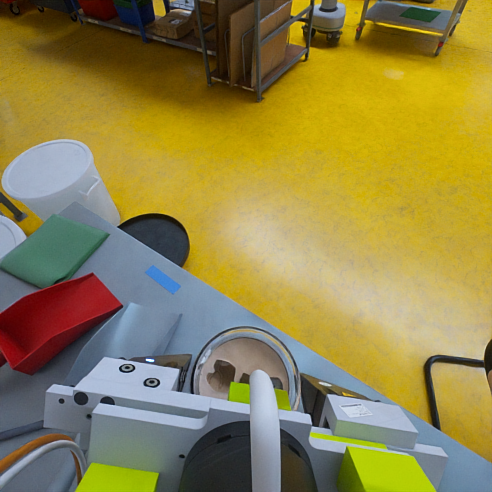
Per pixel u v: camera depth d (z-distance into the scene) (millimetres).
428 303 1511
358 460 120
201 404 139
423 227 1771
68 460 419
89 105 2762
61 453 476
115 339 562
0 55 3498
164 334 569
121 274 654
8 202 1910
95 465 127
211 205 1975
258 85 2494
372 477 113
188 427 126
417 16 2899
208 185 2081
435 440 454
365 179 2018
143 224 1763
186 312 595
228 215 1918
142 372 157
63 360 558
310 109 2507
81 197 1558
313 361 529
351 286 1590
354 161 2123
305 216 1874
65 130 2562
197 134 2414
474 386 1293
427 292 1544
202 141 2359
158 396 139
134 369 158
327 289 1589
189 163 2223
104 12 3543
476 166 2020
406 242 1720
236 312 589
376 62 2867
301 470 111
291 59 2798
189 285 629
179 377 172
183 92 2785
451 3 3510
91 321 557
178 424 126
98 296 625
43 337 583
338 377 512
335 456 128
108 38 3573
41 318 594
